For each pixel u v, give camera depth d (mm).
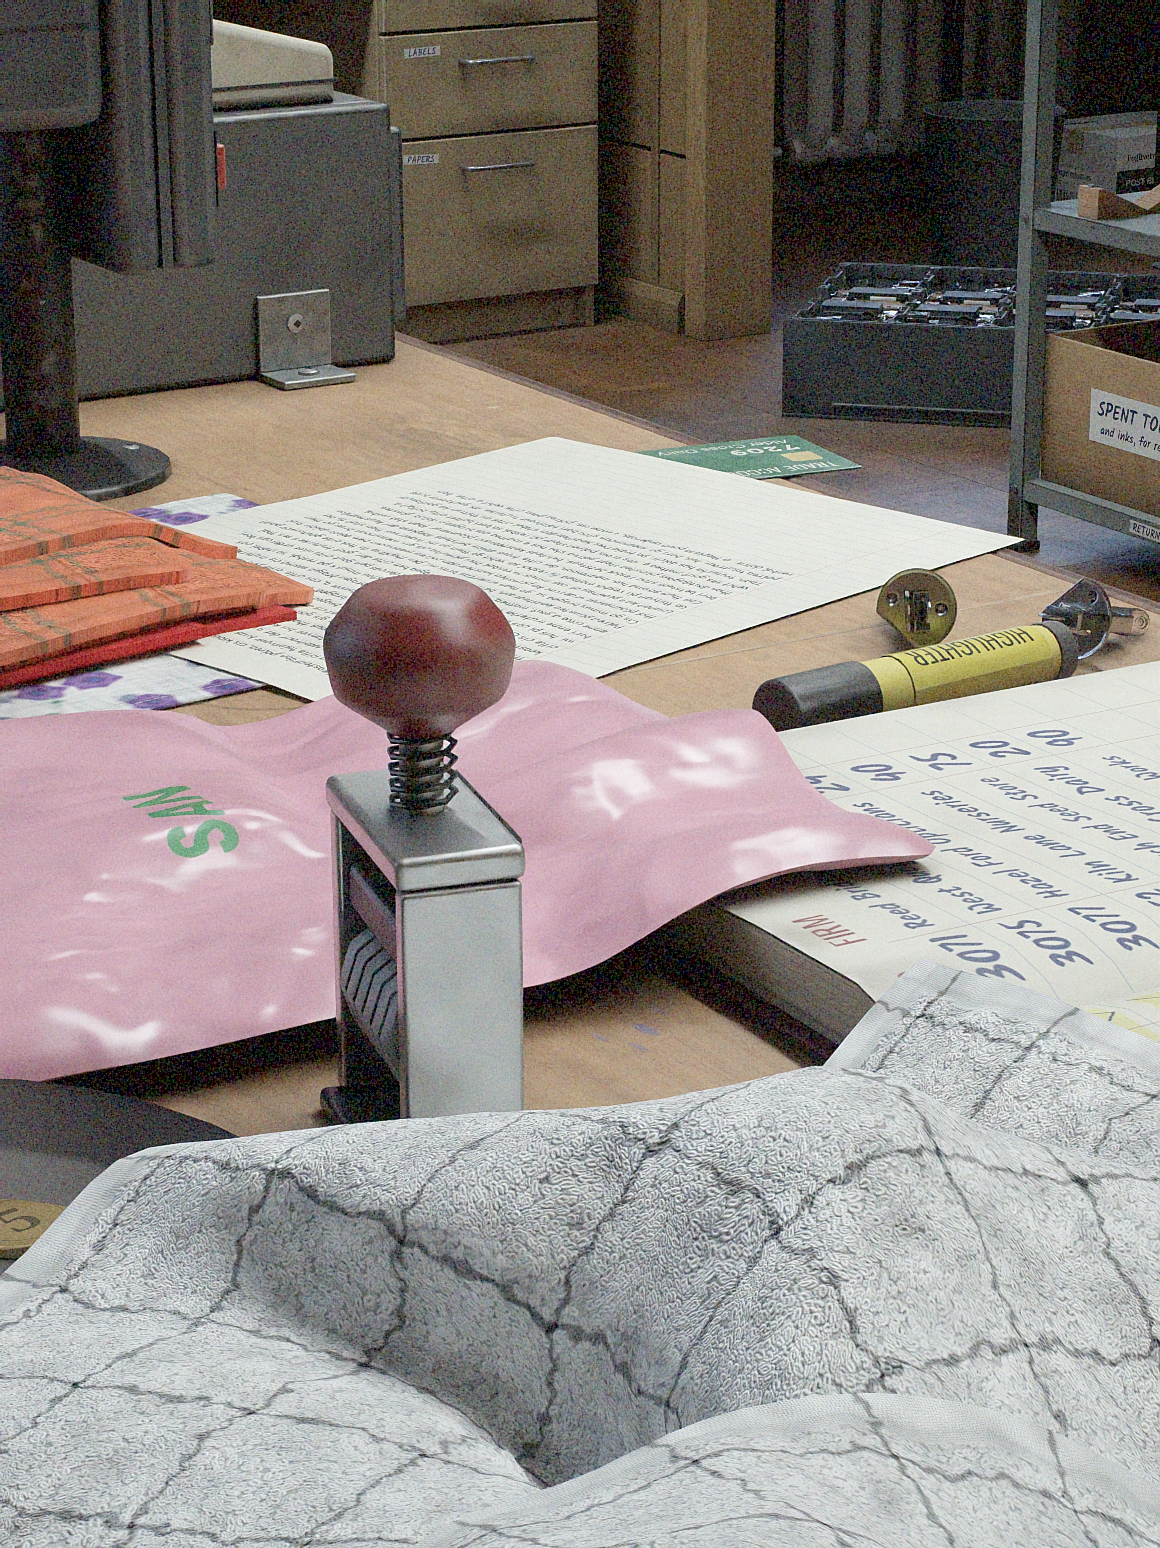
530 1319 540
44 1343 564
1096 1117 649
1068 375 4568
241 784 851
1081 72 7652
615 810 817
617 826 811
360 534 1135
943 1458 483
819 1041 732
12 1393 542
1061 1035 674
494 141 5909
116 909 773
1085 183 6912
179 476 1218
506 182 5944
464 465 1228
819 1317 504
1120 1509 500
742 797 828
